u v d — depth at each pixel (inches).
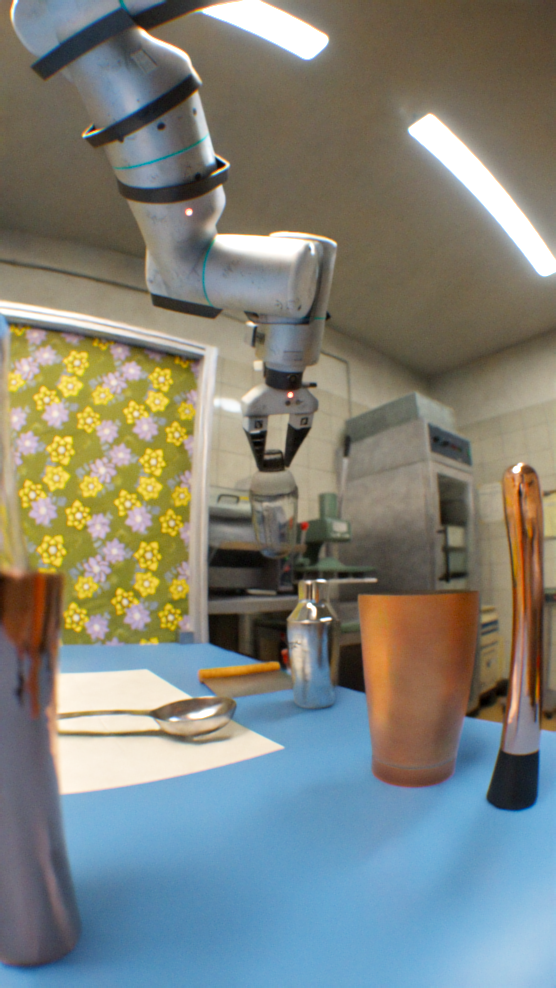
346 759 13.11
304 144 47.49
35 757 3.89
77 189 50.62
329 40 26.08
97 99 6.80
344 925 4.82
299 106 39.30
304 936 4.56
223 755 13.44
